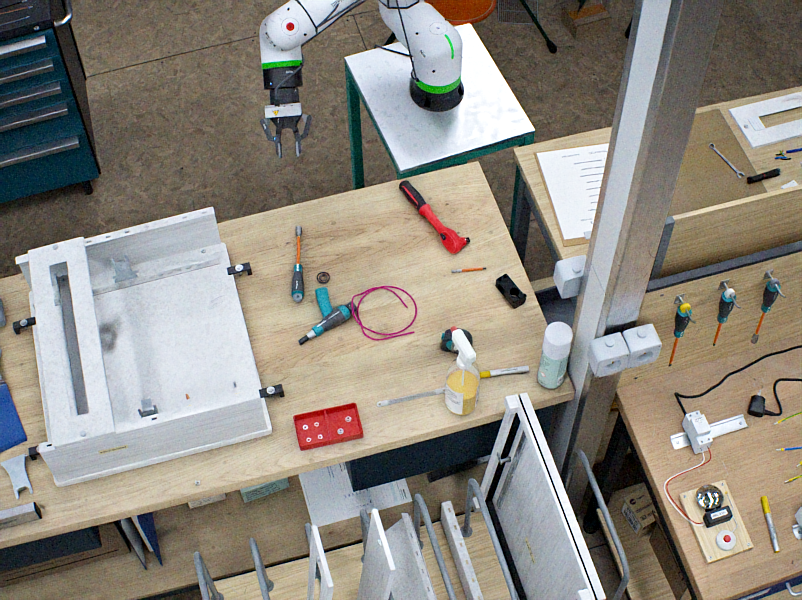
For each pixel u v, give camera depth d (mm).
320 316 2918
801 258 2543
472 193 3124
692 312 2596
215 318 2893
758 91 4496
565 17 4659
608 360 2469
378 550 2521
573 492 3234
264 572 2889
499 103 3291
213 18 4746
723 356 2843
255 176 4275
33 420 2763
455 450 3060
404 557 2951
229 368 2814
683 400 2786
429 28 3109
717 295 2565
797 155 3169
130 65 4607
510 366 2833
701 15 1741
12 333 2900
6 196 4042
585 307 2583
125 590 3178
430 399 2787
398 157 3185
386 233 3055
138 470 2690
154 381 2796
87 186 4172
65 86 3709
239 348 2845
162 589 3181
